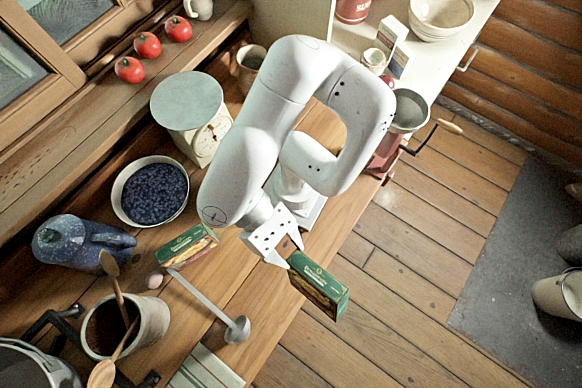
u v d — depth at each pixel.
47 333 0.742
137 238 0.826
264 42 1.006
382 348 1.527
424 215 1.777
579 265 1.685
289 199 0.776
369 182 0.894
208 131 0.801
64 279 0.786
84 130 0.727
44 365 0.523
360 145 0.456
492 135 1.974
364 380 1.477
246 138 0.387
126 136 0.832
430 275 1.656
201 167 0.893
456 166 1.892
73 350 0.729
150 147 0.892
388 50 1.076
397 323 1.569
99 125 0.732
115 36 0.807
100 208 0.855
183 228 0.838
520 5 1.358
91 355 0.591
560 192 1.837
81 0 2.090
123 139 0.829
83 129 0.727
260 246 0.518
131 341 0.716
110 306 0.659
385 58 1.039
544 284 1.552
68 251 0.629
